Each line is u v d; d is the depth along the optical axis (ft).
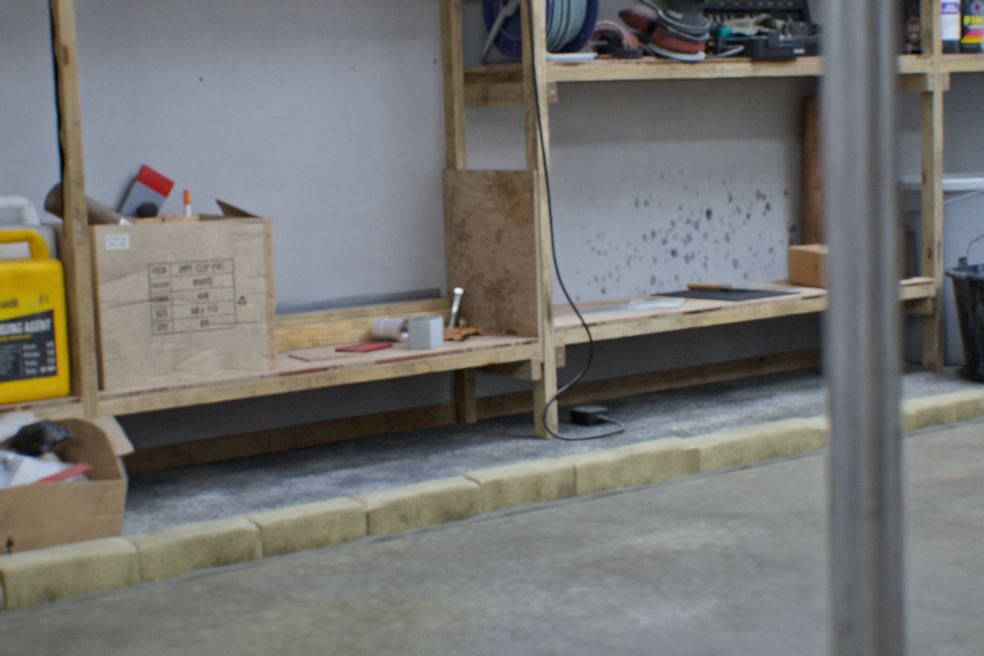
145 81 11.450
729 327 14.648
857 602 4.261
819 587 8.585
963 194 14.588
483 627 8.108
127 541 9.025
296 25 12.069
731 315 13.177
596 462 10.703
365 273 12.532
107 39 11.279
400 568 9.218
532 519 10.221
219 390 10.719
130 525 10.057
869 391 4.186
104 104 11.297
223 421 11.954
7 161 10.952
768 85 14.714
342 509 9.673
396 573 9.120
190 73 11.632
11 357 9.983
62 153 10.108
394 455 11.854
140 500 10.718
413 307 12.642
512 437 12.361
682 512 10.267
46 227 10.578
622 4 13.736
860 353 4.177
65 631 8.290
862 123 4.110
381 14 12.460
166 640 8.085
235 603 8.662
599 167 13.716
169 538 9.087
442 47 12.758
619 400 13.773
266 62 11.954
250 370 10.926
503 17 12.465
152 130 11.502
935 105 14.336
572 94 13.510
